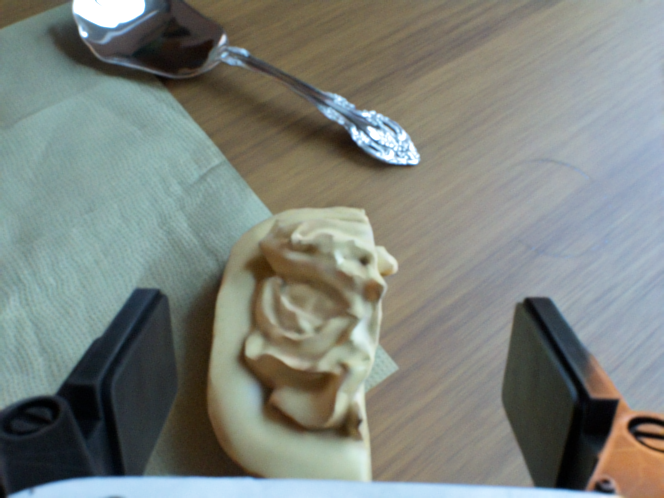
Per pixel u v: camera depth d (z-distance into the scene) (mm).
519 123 334
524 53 363
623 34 374
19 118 324
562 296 279
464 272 284
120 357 111
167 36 359
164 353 136
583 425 103
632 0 391
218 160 313
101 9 346
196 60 347
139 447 120
